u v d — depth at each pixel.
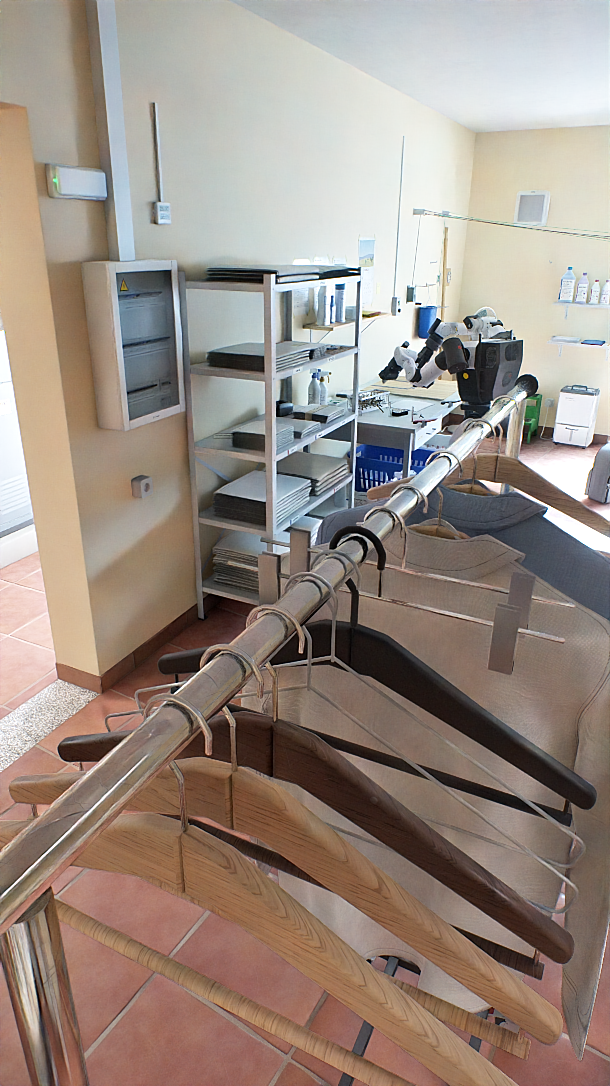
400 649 0.598
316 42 3.563
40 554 2.894
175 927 2.026
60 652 3.073
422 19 3.161
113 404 2.639
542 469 6.086
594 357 6.649
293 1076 1.671
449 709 0.592
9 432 4.113
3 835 0.488
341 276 3.439
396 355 3.846
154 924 2.034
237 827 0.458
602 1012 1.818
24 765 2.633
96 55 2.330
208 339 3.271
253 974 1.900
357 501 4.471
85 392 2.617
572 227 6.377
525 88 4.588
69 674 3.087
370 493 1.232
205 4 2.811
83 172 2.349
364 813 0.479
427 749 0.948
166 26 2.637
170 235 2.886
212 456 3.493
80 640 2.982
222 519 3.379
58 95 2.257
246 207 3.348
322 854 0.431
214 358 3.122
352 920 1.066
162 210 2.785
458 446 0.829
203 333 3.226
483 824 0.888
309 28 3.323
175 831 0.403
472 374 3.522
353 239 4.522
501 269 6.825
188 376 3.127
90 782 0.314
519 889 0.935
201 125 2.931
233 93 3.087
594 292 6.350
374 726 0.953
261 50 3.216
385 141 4.687
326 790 0.487
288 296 3.842
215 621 3.629
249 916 0.395
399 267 5.383
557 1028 0.400
